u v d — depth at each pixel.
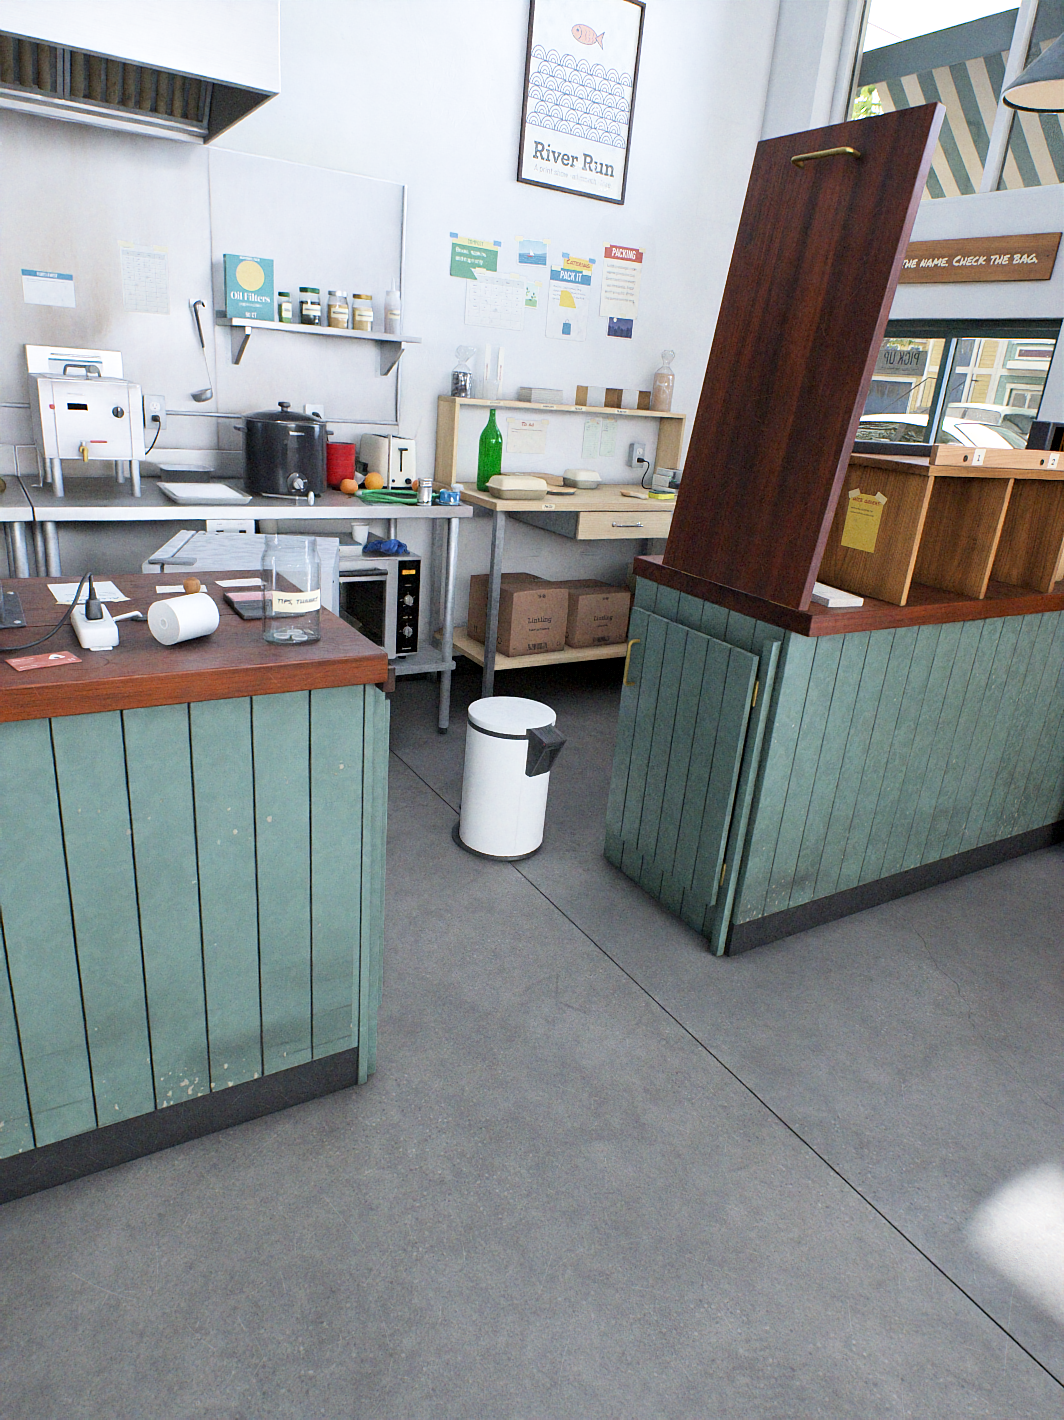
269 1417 1.218
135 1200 1.513
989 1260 1.536
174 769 1.377
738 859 2.215
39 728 1.256
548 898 2.503
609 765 3.408
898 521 2.088
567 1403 1.266
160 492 2.954
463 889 2.510
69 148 2.830
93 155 2.868
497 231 3.637
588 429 4.172
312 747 1.486
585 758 3.452
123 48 2.148
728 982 2.211
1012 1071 1.989
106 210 2.936
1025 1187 1.689
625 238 3.940
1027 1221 1.617
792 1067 1.947
